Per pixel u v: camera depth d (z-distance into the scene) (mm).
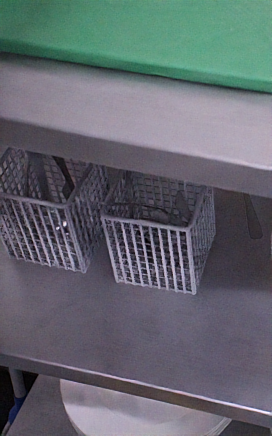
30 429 1304
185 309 957
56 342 922
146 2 684
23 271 994
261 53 637
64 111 604
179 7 680
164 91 624
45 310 953
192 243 911
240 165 571
